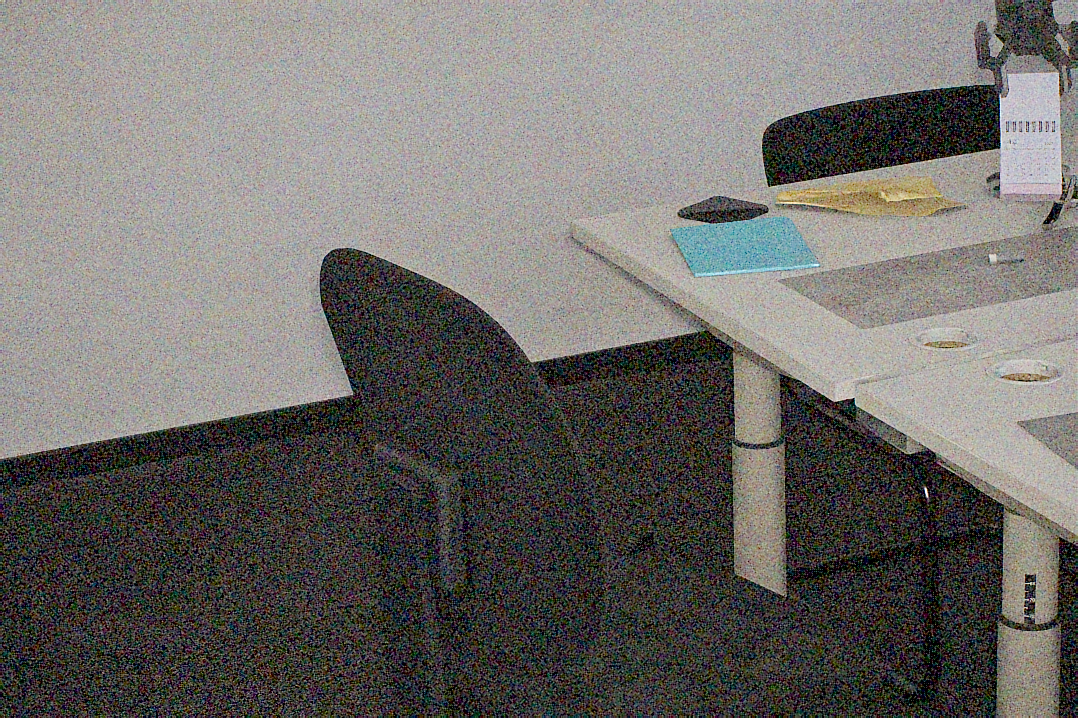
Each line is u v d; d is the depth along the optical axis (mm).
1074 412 2991
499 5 4950
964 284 3468
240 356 4961
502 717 2894
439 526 2738
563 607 2706
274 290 4948
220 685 4048
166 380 4918
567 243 5159
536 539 2691
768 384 3426
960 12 5348
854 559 4329
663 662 2957
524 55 5001
